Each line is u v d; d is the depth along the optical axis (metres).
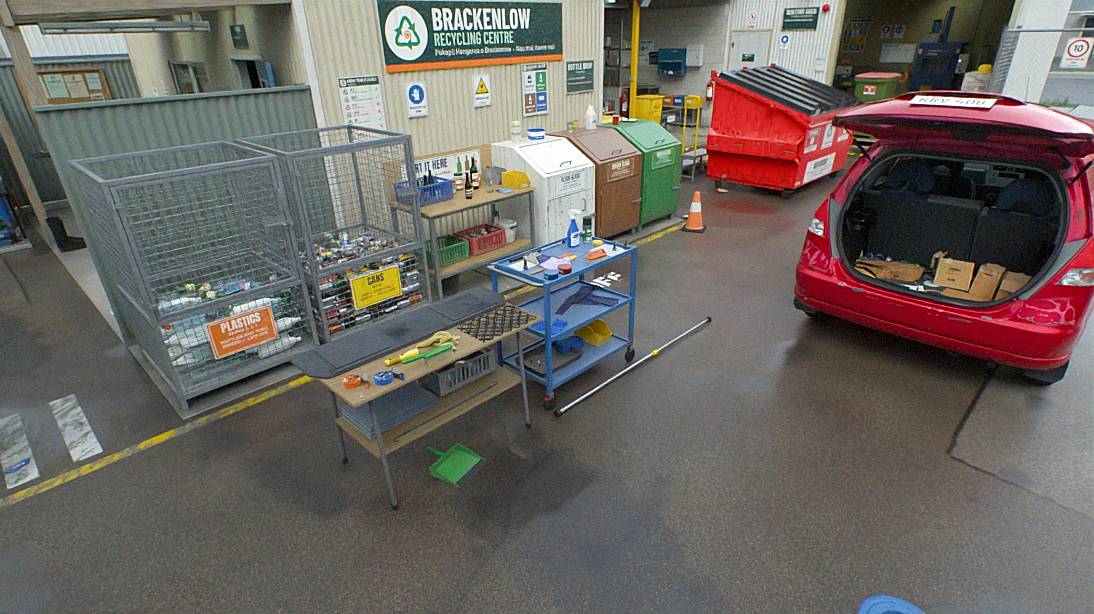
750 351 4.350
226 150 4.348
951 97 3.020
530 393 3.917
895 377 3.985
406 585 2.575
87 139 4.058
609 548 2.731
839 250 4.053
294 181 3.894
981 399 3.730
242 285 4.247
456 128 6.219
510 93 6.574
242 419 3.729
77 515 3.005
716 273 5.739
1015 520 2.824
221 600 2.529
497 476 3.193
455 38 5.867
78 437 3.599
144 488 3.175
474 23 5.970
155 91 8.345
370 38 5.278
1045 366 3.427
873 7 15.090
